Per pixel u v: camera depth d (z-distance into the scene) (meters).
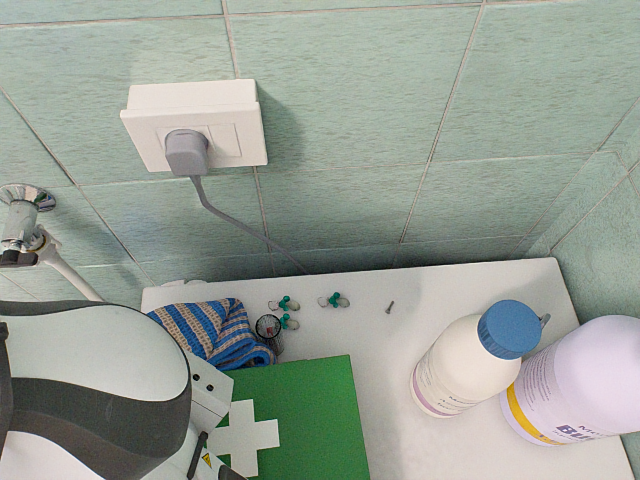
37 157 0.481
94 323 0.229
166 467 0.320
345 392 0.508
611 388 0.386
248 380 0.513
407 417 0.573
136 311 0.266
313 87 0.430
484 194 0.620
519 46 0.408
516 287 0.655
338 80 0.425
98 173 0.512
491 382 0.411
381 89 0.439
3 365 0.179
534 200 0.645
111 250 0.668
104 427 0.204
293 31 0.376
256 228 0.648
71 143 0.467
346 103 0.451
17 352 0.191
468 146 0.526
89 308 0.241
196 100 0.402
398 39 0.391
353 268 0.794
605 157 0.568
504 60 0.421
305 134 0.485
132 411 0.215
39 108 0.424
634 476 0.568
